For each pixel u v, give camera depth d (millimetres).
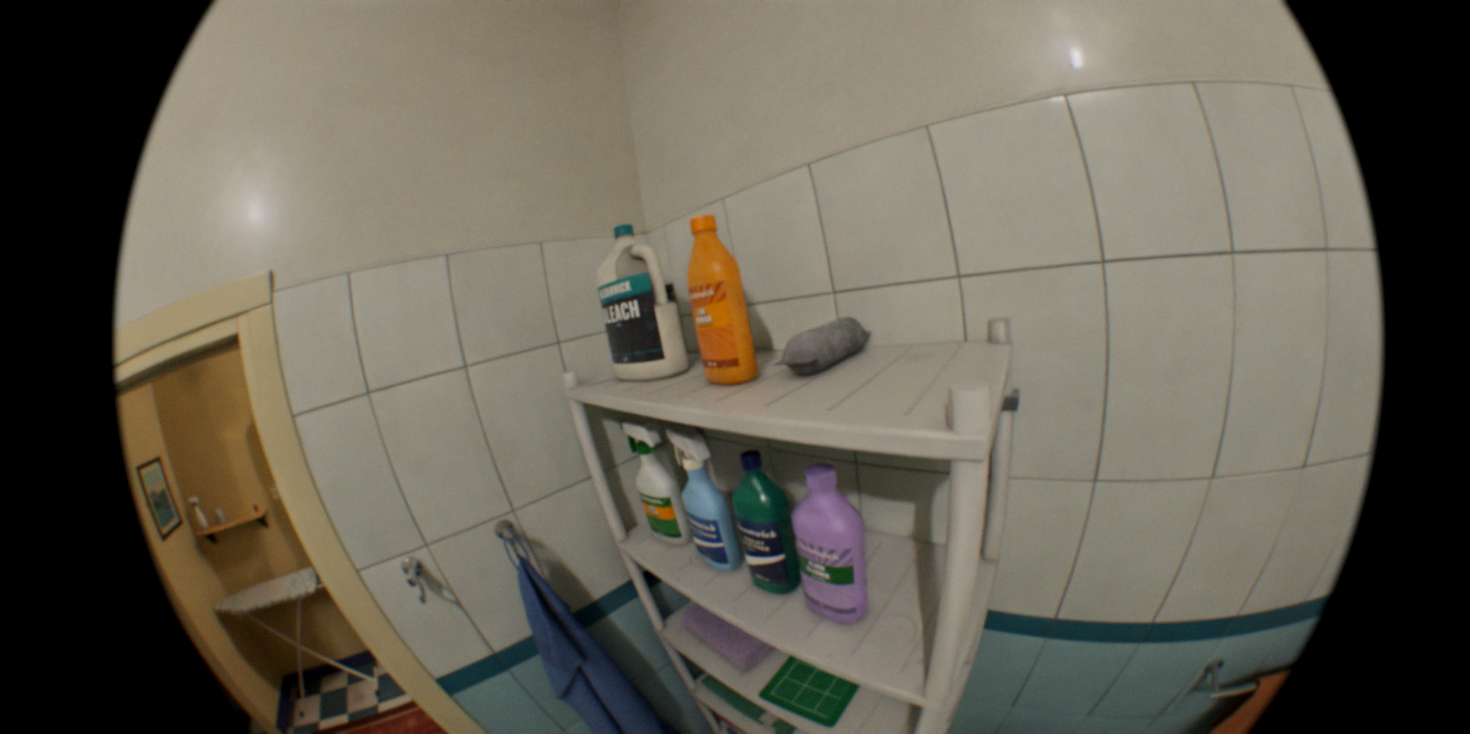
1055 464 403
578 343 760
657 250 881
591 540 737
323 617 930
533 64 652
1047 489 414
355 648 1029
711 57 649
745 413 363
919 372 379
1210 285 218
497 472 607
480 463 584
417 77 455
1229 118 134
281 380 296
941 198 449
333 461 364
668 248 851
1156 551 281
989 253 424
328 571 303
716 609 508
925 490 554
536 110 675
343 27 278
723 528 585
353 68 335
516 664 537
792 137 585
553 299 721
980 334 456
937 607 410
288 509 271
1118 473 335
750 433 356
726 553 589
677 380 582
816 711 486
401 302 488
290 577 788
